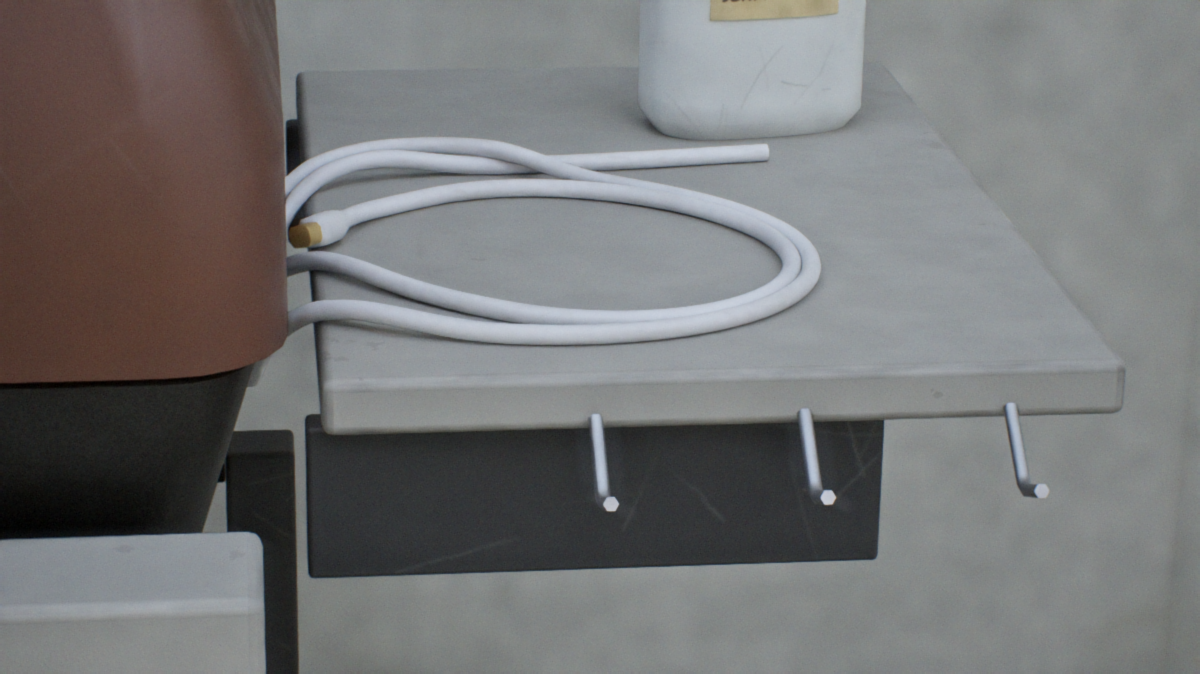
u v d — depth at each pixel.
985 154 1.721
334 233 1.100
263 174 0.948
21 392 0.955
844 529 1.027
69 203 0.925
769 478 1.017
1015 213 1.735
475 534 1.011
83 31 0.921
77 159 0.923
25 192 0.922
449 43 1.662
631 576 1.785
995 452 1.785
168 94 0.927
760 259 1.103
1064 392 1.008
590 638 1.795
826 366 0.998
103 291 0.936
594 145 1.241
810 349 1.013
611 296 1.061
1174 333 1.772
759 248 1.115
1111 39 1.706
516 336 1.008
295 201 1.162
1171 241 1.752
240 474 1.384
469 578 1.773
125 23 0.924
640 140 1.249
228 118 0.939
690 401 0.993
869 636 1.817
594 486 0.977
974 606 1.818
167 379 0.962
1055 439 1.787
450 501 1.006
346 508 1.003
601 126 1.269
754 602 1.800
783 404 0.998
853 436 1.015
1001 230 1.141
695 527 1.020
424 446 0.998
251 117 0.947
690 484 1.014
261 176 0.947
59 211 0.926
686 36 1.231
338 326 1.027
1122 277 1.756
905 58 1.696
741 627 1.805
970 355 1.010
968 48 1.698
